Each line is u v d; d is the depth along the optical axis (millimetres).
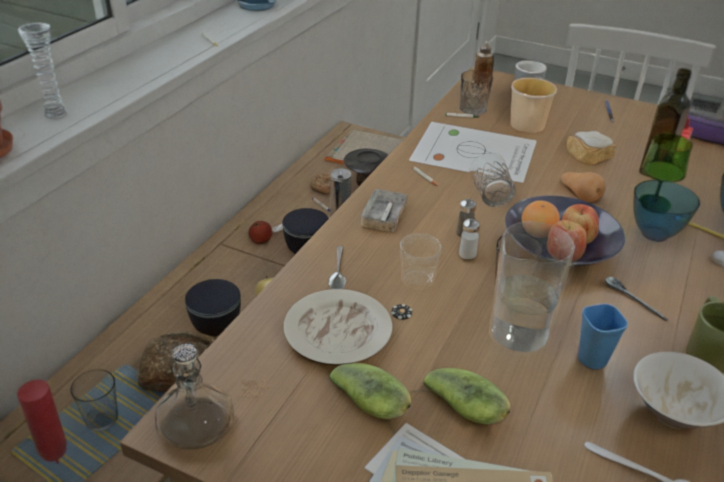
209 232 2063
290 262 1469
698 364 1193
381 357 1265
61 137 1441
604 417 1174
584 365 1259
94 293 1690
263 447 1108
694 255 1528
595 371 1254
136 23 1817
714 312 1275
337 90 2560
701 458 1117
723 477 1091
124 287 1784
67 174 1490
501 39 4260
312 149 2440
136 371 1622
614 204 1675
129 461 1437
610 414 1180
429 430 1143
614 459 1104
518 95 1892
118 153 1631
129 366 1633
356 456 1100
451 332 1321
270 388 1202
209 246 1998
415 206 1644
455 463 1085
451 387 1155
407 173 1757
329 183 2216
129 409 1536
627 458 1112
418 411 1172
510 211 1553
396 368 1246
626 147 1892
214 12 2024
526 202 1587
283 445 1112
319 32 2322
